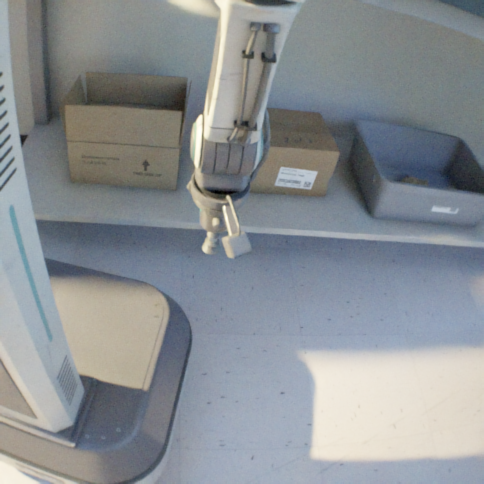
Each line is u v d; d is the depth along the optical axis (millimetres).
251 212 1123
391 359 1099
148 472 657
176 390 764
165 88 1136
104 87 1123
